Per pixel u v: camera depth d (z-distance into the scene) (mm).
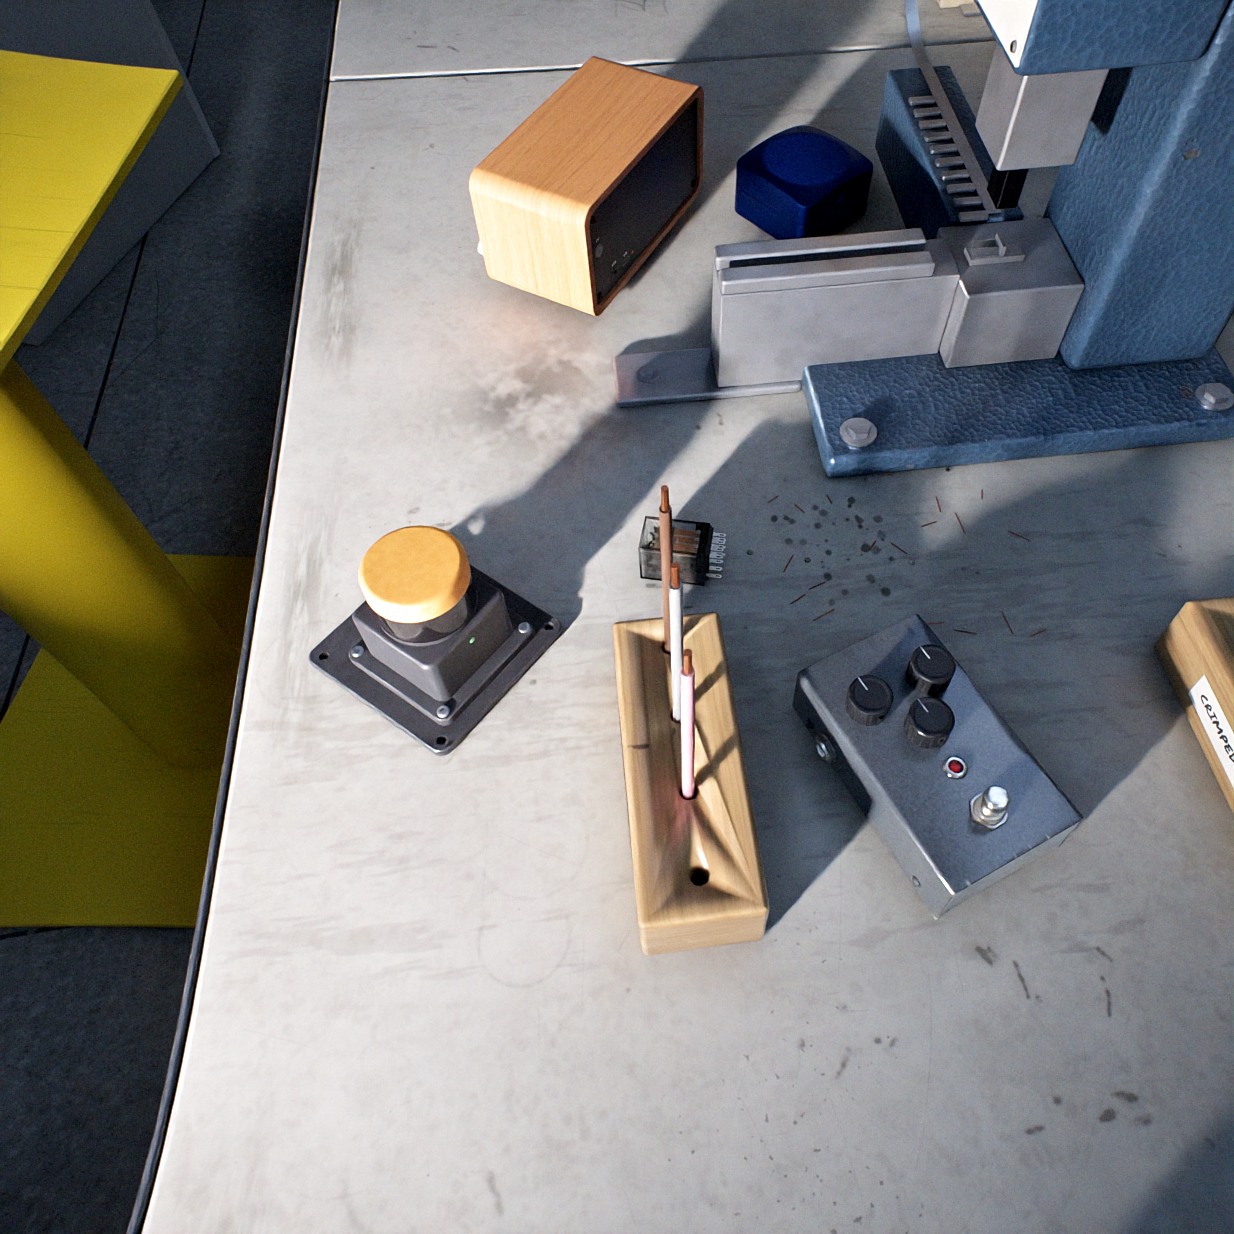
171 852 1326
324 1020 398
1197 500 553
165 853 1325
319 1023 398
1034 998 405
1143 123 481
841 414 565
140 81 871
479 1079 387
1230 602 465
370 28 830
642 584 517
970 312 552
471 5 854
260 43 2503
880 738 428
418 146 738
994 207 579
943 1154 375
